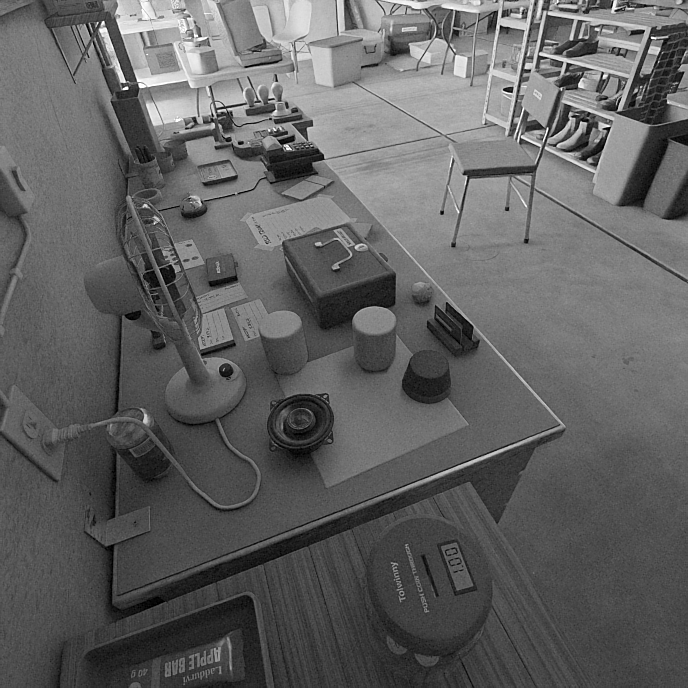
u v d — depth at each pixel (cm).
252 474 65.4
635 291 205.8
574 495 135.6
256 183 142.9
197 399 73.3
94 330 80.1
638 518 129.0
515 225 257.5
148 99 542.9
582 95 300.4
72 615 46.8
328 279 86.1
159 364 84.1
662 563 119.6
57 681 41.1
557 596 115.6
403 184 308.9
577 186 289.2
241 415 73.7
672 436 148.2
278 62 296.7
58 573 46.7
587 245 237.0
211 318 92.2
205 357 84.7
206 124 203.0
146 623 43.0
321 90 514.8
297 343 75.4
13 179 57.9
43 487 48.9
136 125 155.4
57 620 44.0
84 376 69.5
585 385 166.9
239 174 150.7
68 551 49.9
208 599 44.2
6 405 45.7
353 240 96.3
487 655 39.2
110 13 111.8
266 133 179.3
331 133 399.2
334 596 43.7
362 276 86.0
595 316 195.0
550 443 149.6
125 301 55.8
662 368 170.4
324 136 394.5
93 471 62.5
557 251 234.7
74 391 64.2
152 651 40.9
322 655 40.1
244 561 58.7
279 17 625.1
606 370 171.6
